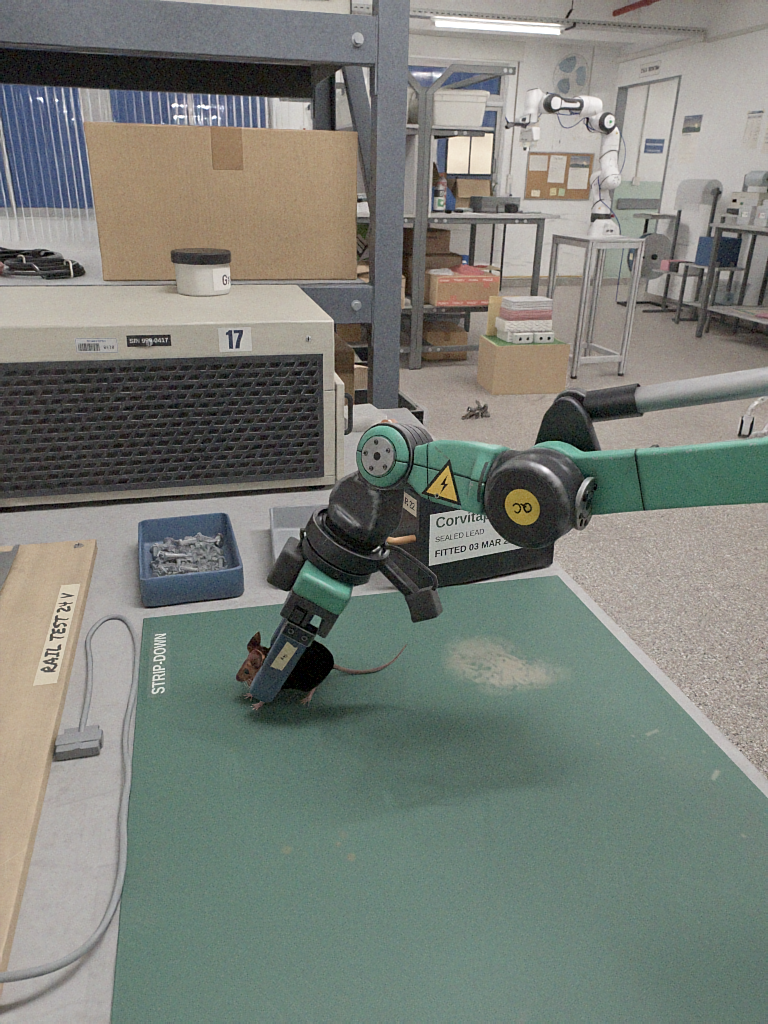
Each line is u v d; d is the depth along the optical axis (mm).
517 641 631
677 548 2750
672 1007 355
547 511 408
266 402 867
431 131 4643
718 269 6470
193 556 738
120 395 825
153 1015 347
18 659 579
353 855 429
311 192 1224
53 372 799
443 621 657
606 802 470
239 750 505
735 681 2023
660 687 578
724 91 7026
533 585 719
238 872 417
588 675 590
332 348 862
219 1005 351
